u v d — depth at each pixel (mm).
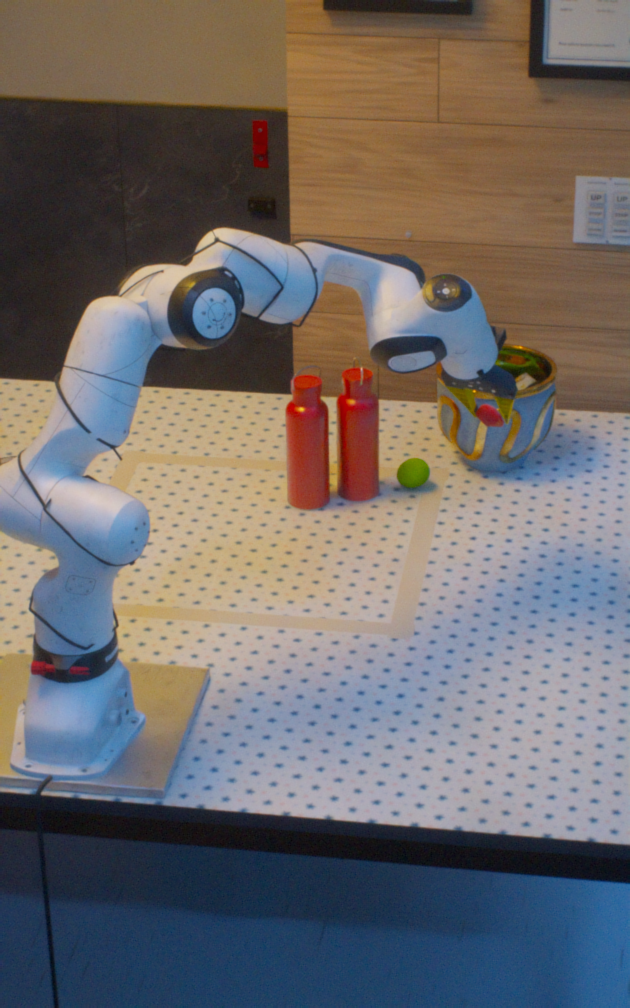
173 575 3559
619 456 3897
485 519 3704
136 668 3287
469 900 3777
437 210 3990
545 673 3284
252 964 3641
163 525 3707
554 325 4054
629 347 4046
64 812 3060
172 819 3022
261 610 3458
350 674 3291
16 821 3082
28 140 5066
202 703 3230
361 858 3013
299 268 3107
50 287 5235
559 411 4060
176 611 3460
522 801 3004
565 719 3176
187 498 3789
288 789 3039
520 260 4006
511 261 4010
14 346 5329
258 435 3996
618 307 4013
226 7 4839
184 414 4078
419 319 3215
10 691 3238
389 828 2968
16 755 3079
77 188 5100
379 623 3417
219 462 3905
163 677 3263
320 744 3132
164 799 3024
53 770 3044
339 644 3366
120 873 3860
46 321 5280
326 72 3906
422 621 3420
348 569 3566
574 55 3793
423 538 3650
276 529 3687
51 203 5130
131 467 3894
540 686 3253
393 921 3731
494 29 3812
